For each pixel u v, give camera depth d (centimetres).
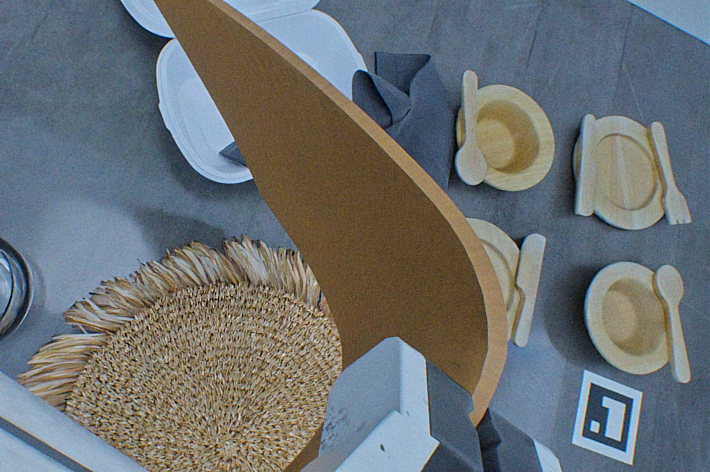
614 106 59.8
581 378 52.4
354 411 7.5
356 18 53.5
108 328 42.2
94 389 41.3
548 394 51.2
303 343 46.0
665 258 57.7
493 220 53.2
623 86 60.6
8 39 44.7
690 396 55.2
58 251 42.7
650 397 54.0
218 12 16.5
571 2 61.0
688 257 58.5
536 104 53.3
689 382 55.5
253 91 20.1
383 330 16.5
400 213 12.5
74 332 41.9
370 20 53.9
